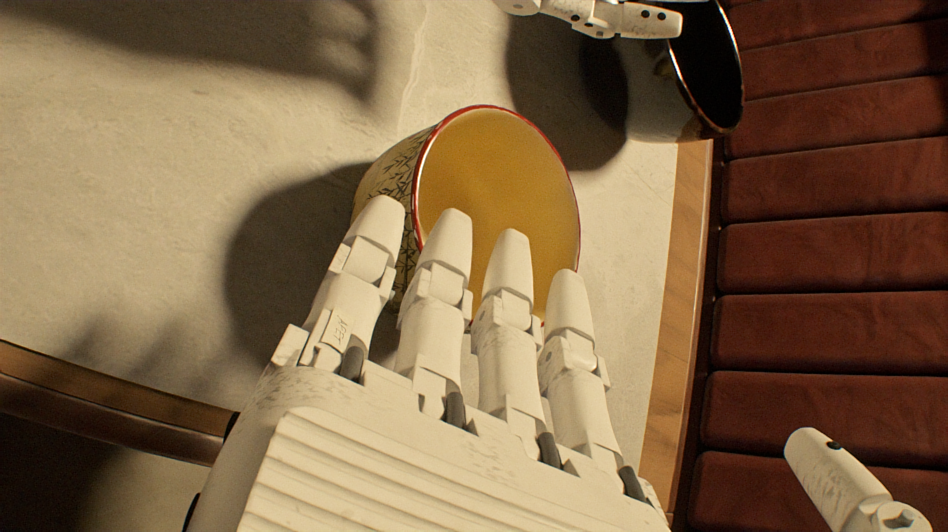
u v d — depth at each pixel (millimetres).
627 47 292
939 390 670
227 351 197
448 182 258
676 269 410
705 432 883
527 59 317
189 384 186
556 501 82
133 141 179
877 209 825
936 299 715
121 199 176
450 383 111
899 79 853
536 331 145
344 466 62
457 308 138
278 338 210
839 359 788
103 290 170
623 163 372
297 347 92
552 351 149
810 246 873
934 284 732
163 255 184
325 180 228
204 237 194
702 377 942
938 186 752
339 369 96
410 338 119
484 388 124
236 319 200
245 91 208
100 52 171
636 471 355
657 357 383
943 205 753
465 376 268
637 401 360
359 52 243
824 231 865
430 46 270
